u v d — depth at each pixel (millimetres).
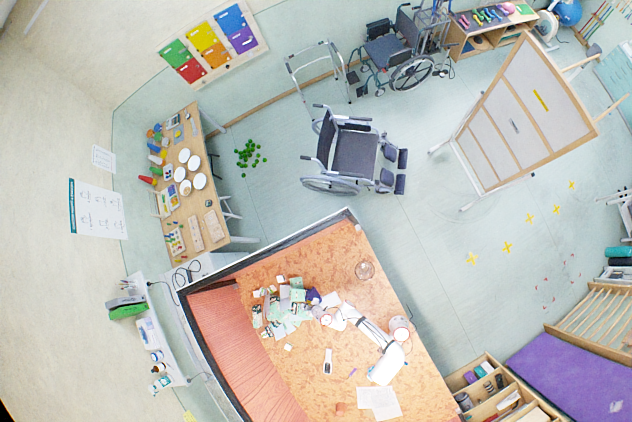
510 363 2060
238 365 1230
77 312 666
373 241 2622
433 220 2667
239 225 2671
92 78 1204
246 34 1856
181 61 1683
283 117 2997
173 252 1847
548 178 2759
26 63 478
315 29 2329
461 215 2674
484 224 2642
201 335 1065
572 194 2699
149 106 1928
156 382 896
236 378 1129
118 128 1683
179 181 2036
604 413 717
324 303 1729
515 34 3170
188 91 2121
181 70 1760
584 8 2960
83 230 984
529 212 2661
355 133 2397
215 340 1188
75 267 802
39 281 462
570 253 2511
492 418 1415
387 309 1716
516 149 1687
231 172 2831
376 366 1108
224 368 1097
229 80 2338
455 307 2424
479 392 1783
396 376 1572
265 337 1608
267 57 2352
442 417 1448
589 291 2362
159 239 1837
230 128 2980
